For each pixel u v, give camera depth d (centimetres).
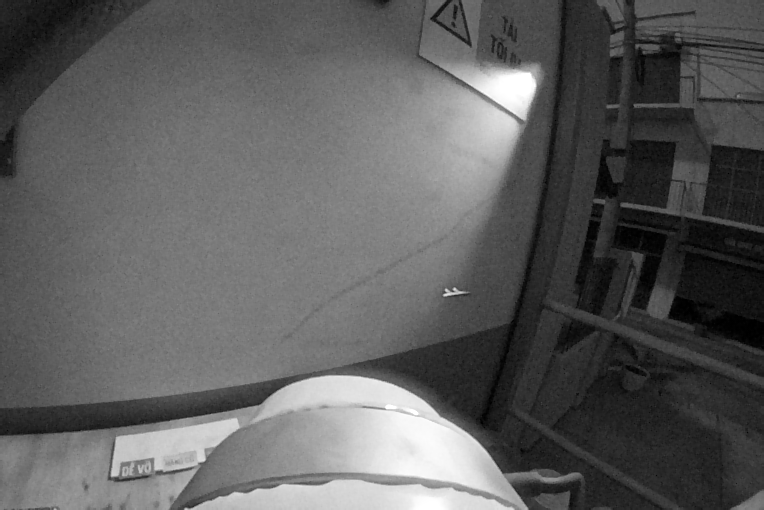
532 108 76.2
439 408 86.2
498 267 84.1
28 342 25.8
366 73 45.7
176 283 37.4
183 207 35.7
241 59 34.4
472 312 81.9
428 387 79.3
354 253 53.9
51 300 27.3
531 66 71.8
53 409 28.6
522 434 250.1
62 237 27.0
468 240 72.4
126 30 24.9
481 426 110.9
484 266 79.5
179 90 31.2
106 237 30.5
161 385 38.7
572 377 268.6
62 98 23.0
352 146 48.1
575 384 291.2
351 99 45.6
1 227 21.7
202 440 37.5
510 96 68.6
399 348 67.7
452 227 67.7
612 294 289.1
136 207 32.0
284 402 8.1
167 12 26.9
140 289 34.5
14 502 16.4
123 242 32.0
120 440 32.2
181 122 32.6
